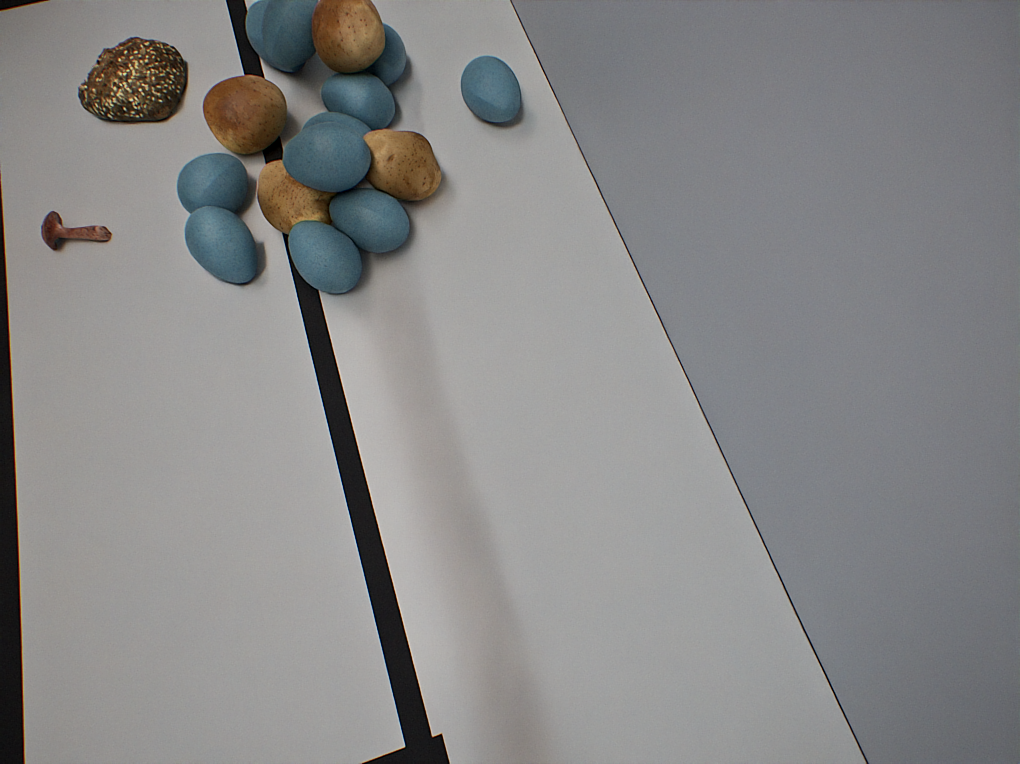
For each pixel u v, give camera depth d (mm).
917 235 255
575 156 631
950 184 233
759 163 344
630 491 514
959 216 234
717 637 474
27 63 686
